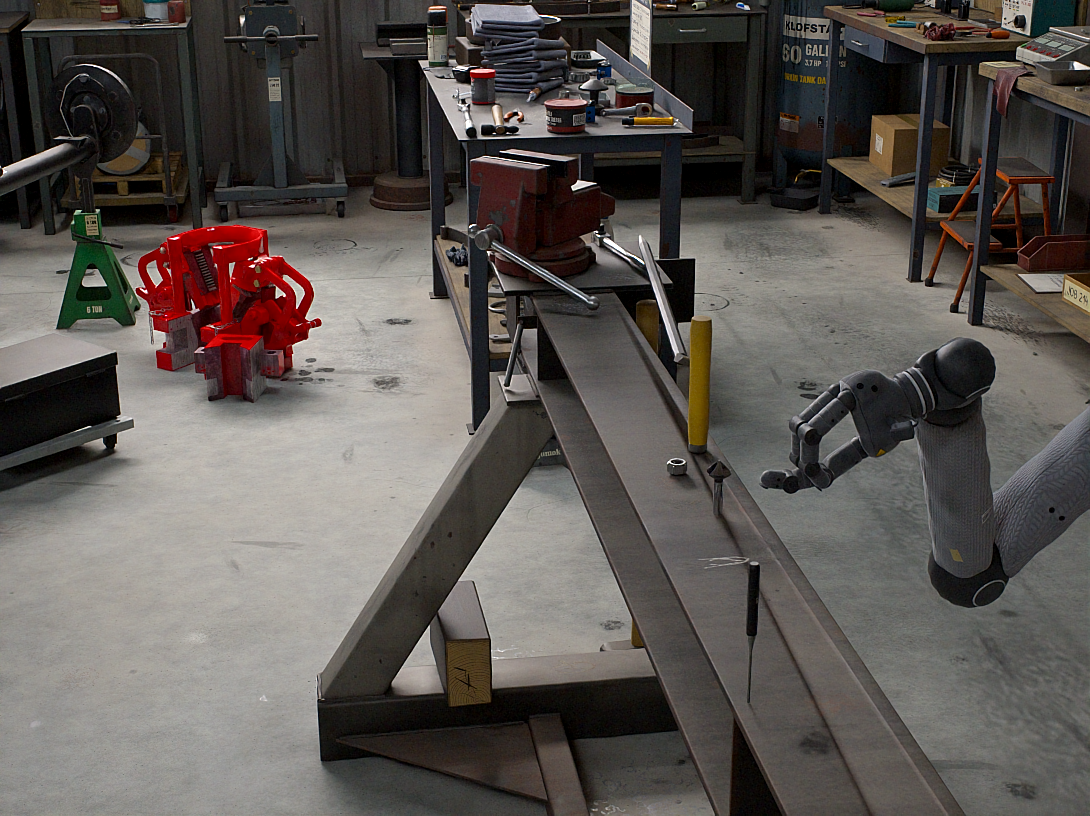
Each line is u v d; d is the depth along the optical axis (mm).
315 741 3130
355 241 6768
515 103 4892
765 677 1620
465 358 5316
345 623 3584
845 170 6875
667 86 7818
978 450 2144
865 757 1483
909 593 3709
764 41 7816
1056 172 6083
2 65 6747
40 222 7107
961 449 2121
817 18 7179
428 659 3431
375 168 7772
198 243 5240
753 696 1586
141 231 6946
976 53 5881
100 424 4494
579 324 2736
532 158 2941
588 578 3789
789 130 7431
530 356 3050
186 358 5245
